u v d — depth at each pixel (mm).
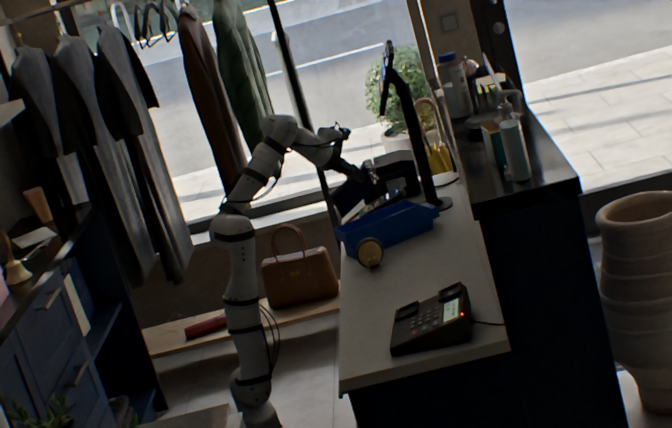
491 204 2396
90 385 3681
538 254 2427
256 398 2983
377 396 2531
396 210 3344
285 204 5053
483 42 4758
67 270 4122
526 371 2508
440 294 2669
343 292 3024
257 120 4219
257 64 4540
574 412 2536
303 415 4132
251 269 2938
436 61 4769
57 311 3556
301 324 4966
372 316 2814
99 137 4444
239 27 4423
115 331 4373
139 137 4338
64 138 4206
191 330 4623
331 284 4619
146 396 4380
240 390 2981
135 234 4593
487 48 4765
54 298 3413
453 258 3040
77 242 4268
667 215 3253
